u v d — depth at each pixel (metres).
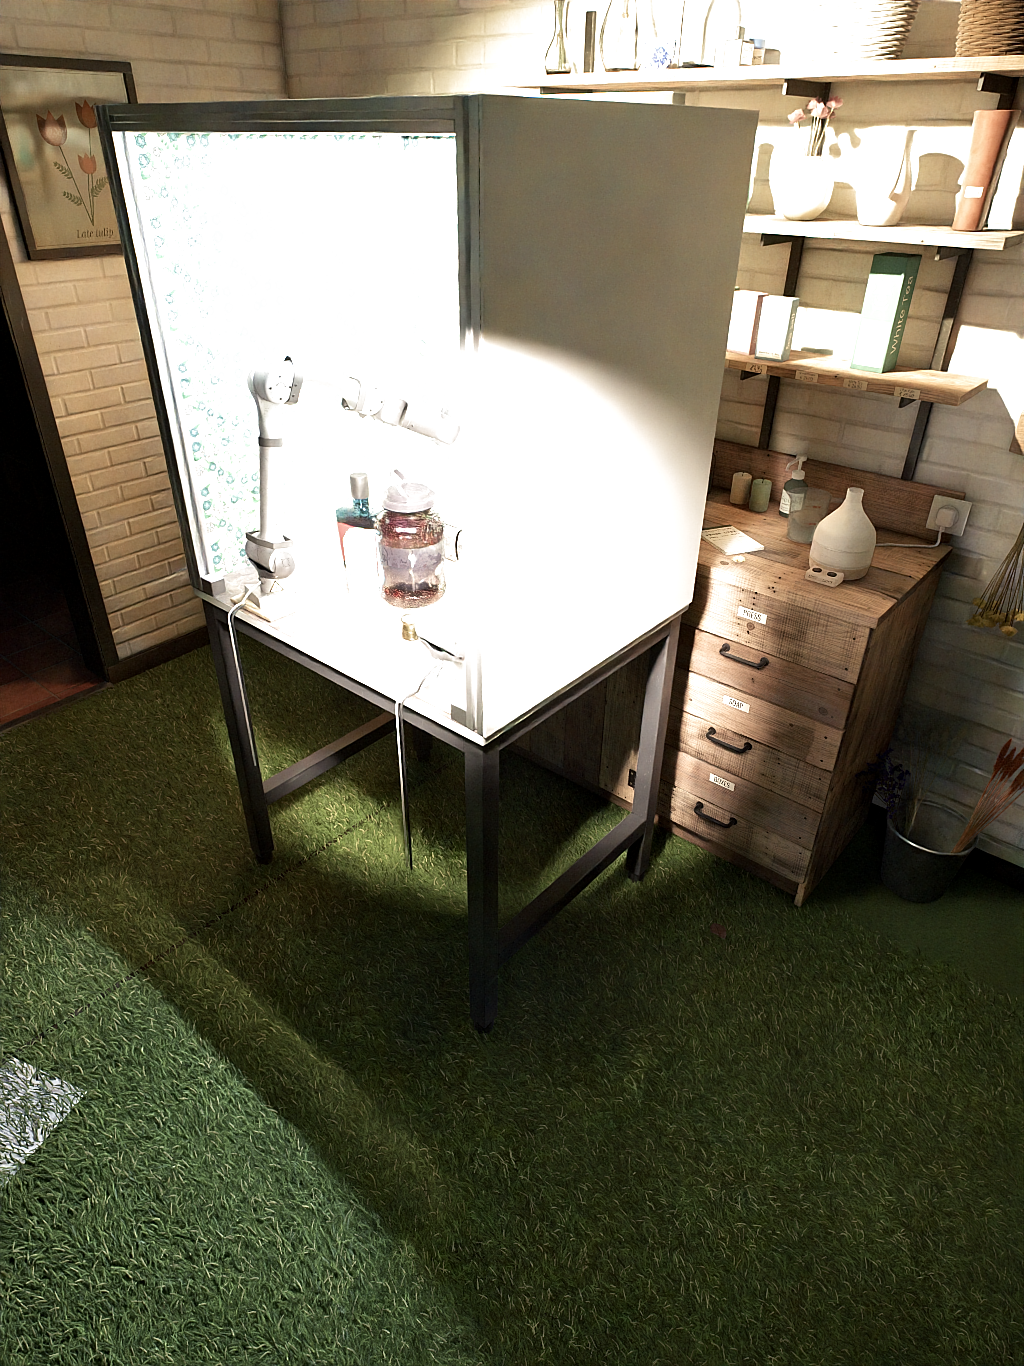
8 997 2.036
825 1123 1.800
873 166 1.773
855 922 2.263
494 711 1.484
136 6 2.509
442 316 2.080
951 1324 1.485
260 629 1.879
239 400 1.909
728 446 2.377
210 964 2.133
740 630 2.034
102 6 2.442
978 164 1.663
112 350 2.797
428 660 1.714
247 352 1.882
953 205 1.847
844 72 1.685
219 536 1.993
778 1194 1.668
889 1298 1.528
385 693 1.641
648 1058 1.911
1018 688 2.162
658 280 1.401
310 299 1.954
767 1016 2.018
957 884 2.382
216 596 1.945
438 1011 2.023
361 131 1.139
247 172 1.741
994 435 1.972
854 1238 1.611
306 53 2.817
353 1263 1.556
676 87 2.119
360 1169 1.705
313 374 1.745
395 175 1.962
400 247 2.043
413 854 2.448
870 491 2.176
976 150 1.656
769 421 2.281
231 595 1.950
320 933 2.215
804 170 1.853
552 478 1.373
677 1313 1.505
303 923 2.247
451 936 2.214
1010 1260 1.582
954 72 1.587
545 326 1.230
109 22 2.470
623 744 2.438
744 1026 1.980
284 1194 1.661
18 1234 1.607
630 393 1.456
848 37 1.685
